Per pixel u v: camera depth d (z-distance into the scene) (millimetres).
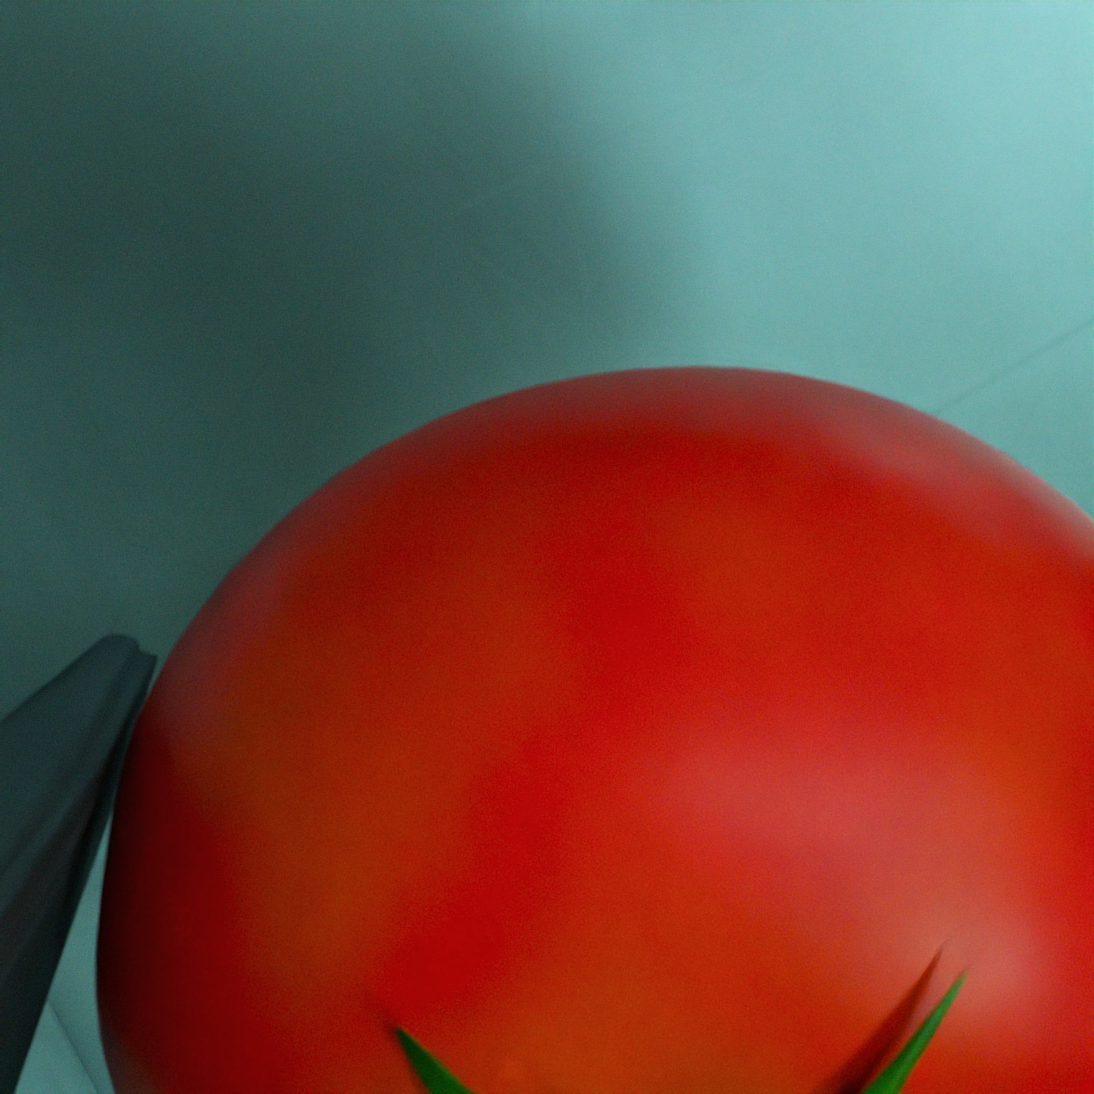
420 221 172
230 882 89
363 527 94
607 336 174
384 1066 87
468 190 170
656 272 170
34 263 179
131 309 179
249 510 187
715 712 84
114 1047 99
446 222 171
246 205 173
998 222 164
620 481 90
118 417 184
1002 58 158
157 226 176
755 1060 86
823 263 168
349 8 164
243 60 168
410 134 168
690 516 89
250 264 176
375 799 86
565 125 166
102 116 172
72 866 99
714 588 87
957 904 84
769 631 86
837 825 83
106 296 179
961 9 157
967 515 92
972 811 84
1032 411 170
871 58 159
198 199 174
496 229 171
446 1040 86
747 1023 85
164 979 92
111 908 98
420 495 94
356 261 174
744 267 169
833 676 85
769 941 84
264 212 173
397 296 175
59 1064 215
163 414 184
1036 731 86
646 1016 85
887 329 169
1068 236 163
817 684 85
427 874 85
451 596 88
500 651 86
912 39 158
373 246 173
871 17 158
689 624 86
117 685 105
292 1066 88
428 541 91
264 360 180
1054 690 88
